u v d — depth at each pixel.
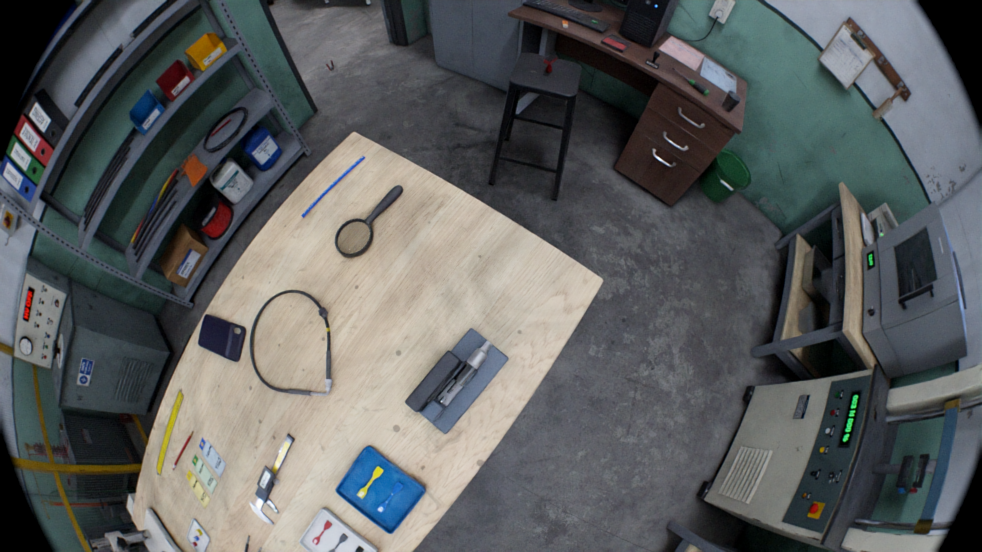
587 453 1.270
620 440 1.287
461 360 0.523
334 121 1.801
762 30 0.787
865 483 0.403
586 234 1.580
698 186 1.724
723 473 1.136
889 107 0.404
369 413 0.507
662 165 1.433
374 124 1.784
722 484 1.089
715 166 1.510
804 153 1.132
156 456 0.417
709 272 1.546
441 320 0.560
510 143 1.744
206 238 1.422
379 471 0.472
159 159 0.941
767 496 0.780
